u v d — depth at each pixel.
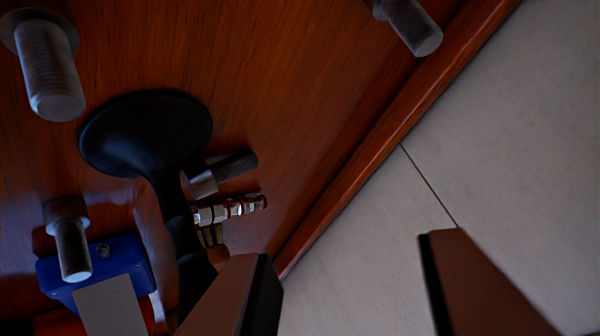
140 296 0.499
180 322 0.232
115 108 0.264
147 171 0.283
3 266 0.373
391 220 0.462
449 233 0.071
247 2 0.246
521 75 0.319
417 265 0.440
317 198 0.550
